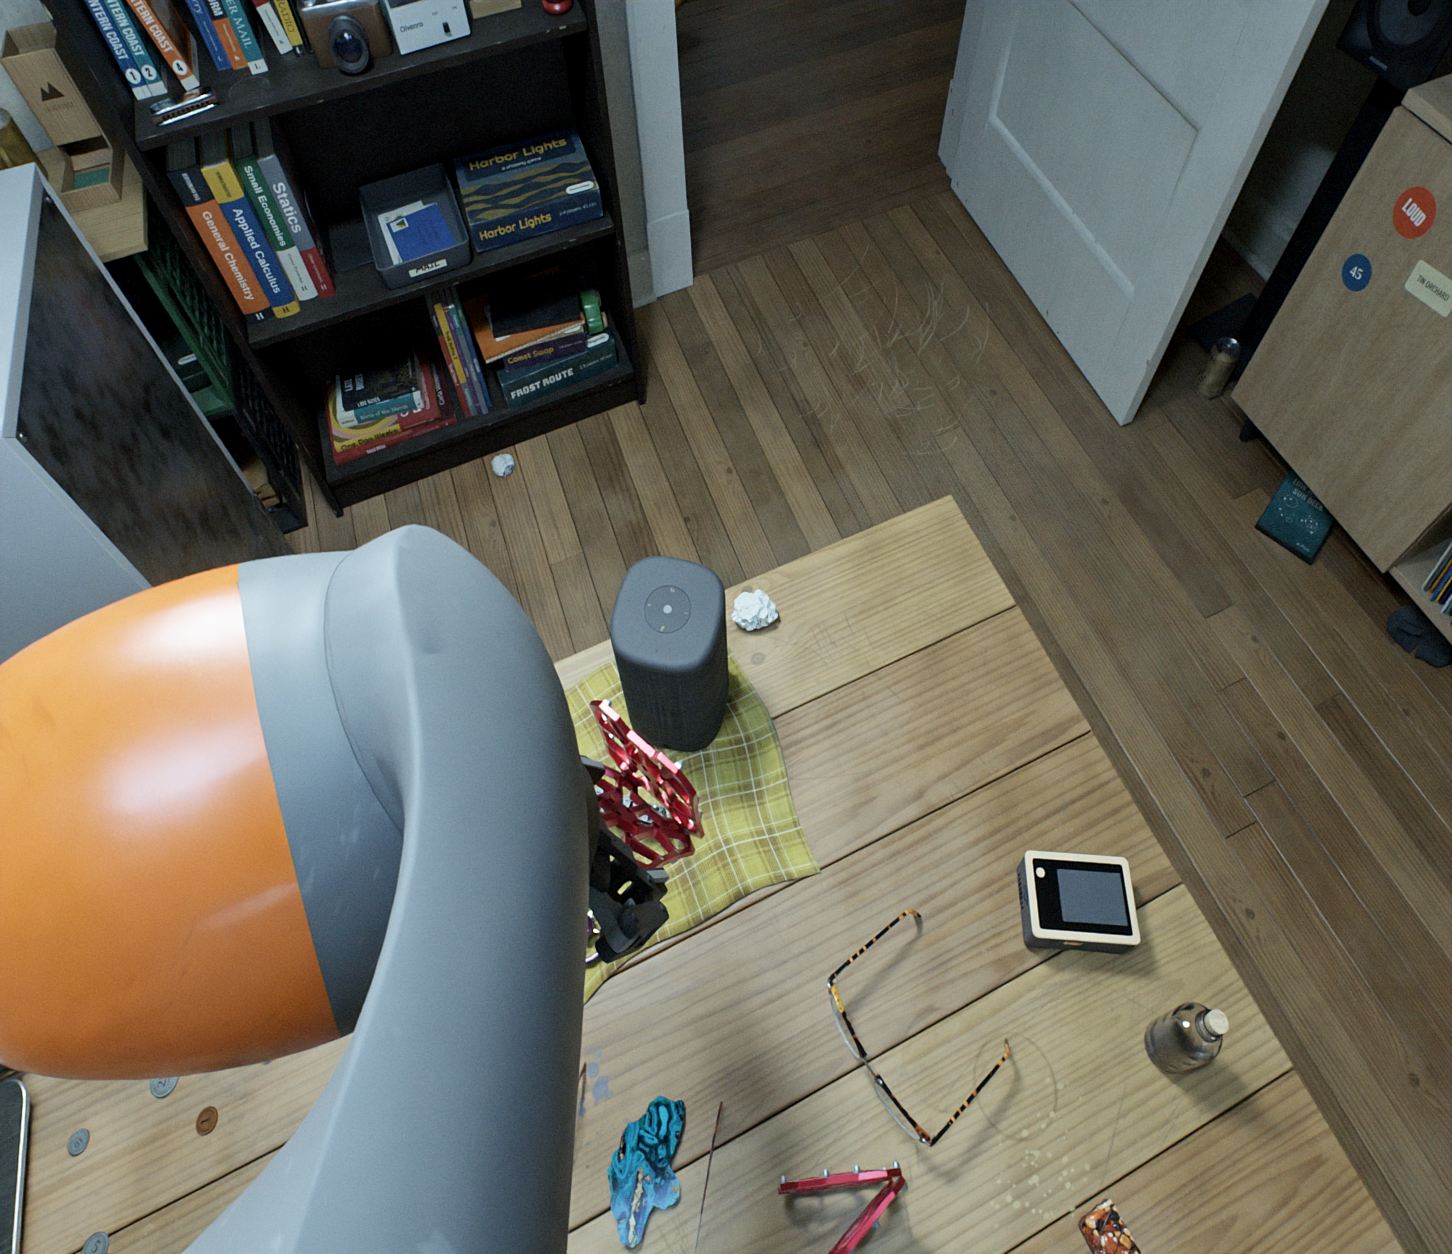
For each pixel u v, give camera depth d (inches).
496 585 10.60
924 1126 27.93
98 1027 7.92
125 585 44.44
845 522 76.29
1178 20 62.69
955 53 112.22
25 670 8.44
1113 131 72.24
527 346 75.43
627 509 77.32
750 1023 29.46
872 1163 27.46
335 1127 6.42
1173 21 63.13
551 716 9.89
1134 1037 29.11
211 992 8.19
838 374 84.94
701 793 33.35
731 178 100.23
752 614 36.08
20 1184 26.91
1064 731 34.45
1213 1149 27.52
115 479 45.29
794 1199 27.02
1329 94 80.17
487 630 9.55
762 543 75.34
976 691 35.35
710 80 110.03
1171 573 73.27
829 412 82.55
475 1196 6.82
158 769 8.04
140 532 46.43
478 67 66.89
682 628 29.85
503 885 8.02
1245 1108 28.05
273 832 8.23
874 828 32.66
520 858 8.31
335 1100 6.53
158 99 53.34
